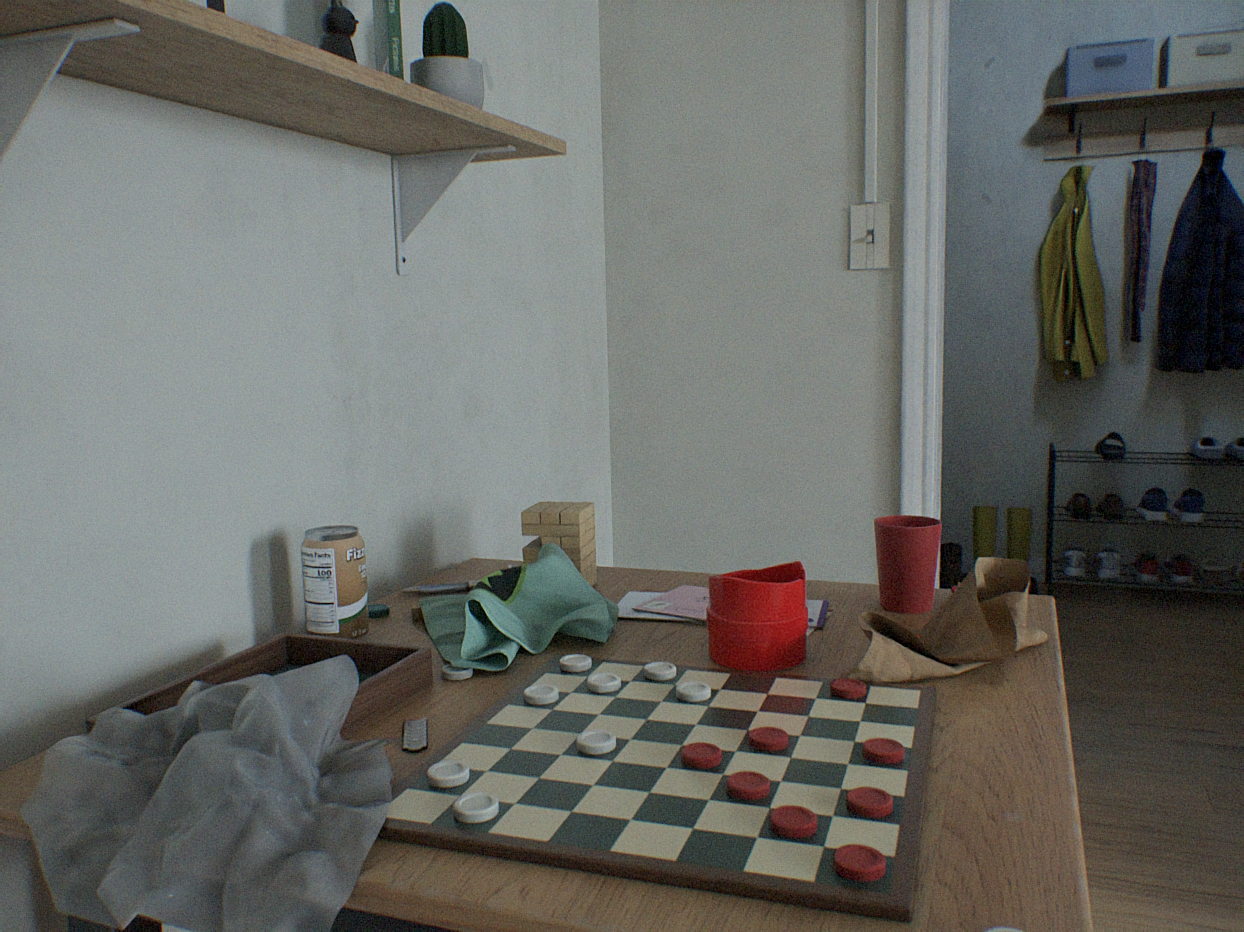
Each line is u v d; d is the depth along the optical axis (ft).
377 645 3.245
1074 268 12.308
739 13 6.165
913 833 2.145
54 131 2.869
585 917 1.927
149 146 3.182
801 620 3.265
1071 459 13.136
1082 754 8.199
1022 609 3.406
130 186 3.118
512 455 5.525
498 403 5.361
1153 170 12.075
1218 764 7.959
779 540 6.520
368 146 4.158
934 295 5.963
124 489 3.126
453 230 4.892
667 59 6.357
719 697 2.940
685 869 2.027
